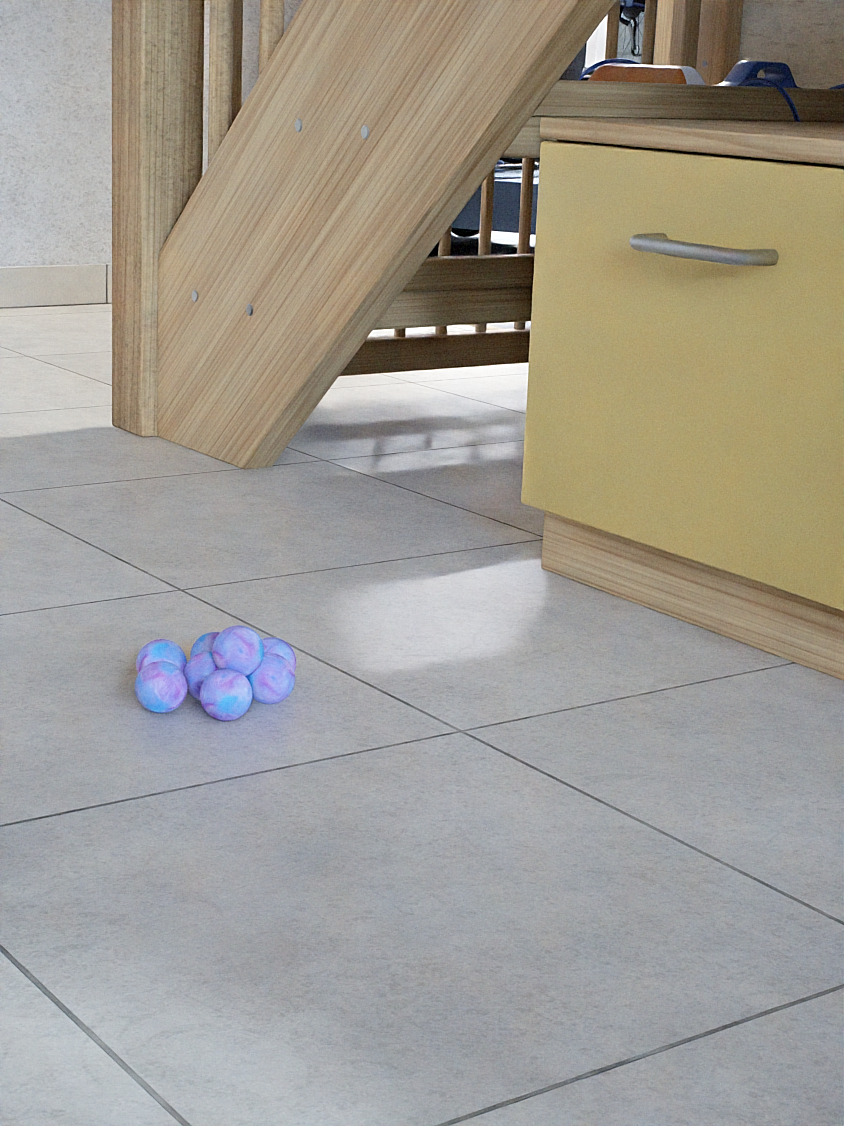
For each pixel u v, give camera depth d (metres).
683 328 1.515
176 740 1.278
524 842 1.136
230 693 1.303
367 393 2.610
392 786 1.214
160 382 2.238
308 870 1.084
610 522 1.614
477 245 4.727
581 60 1.997
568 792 1.216
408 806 1.183
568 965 0.983
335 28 1.859
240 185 2.039
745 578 1.534
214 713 1.309
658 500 1.562
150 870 1.076
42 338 2.971
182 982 0.949
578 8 1.575
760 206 1.432
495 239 4.903
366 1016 0.923
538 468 1.685
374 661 1.462
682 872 1.103
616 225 1.565
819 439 1.411
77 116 3.284
